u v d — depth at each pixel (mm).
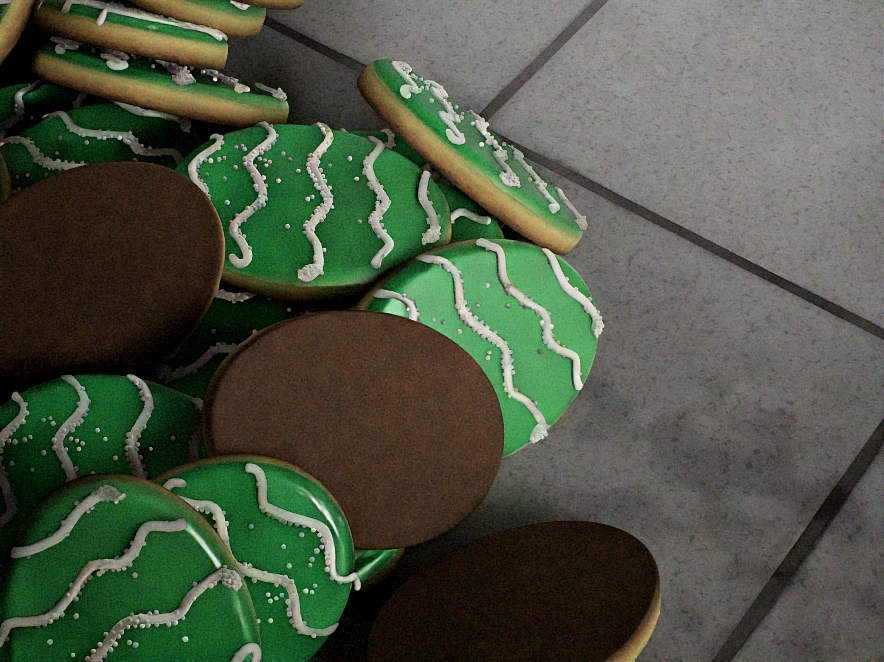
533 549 602
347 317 590
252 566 567
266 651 572
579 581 586
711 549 627
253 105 701
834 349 682
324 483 587
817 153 746
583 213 722
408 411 598
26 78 762
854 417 663
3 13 703
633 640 563
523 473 645
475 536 628
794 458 651
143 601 546
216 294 645
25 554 536
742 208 726
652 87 768
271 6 735
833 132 753
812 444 655
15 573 538
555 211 672
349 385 590
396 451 596
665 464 648
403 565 620
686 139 749
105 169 626
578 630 567
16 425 585
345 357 589
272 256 631
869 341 685
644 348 681
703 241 716
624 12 797
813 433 658
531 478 643
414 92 668
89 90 688
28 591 539
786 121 757
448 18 792
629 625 567
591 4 801
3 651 541
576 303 650
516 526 631
